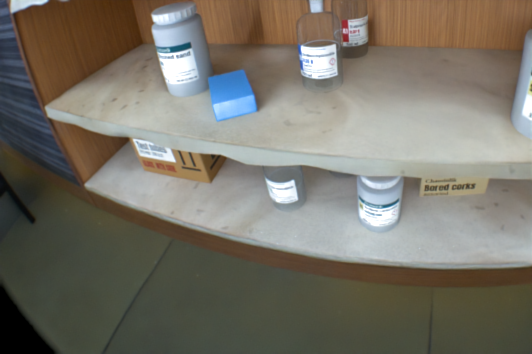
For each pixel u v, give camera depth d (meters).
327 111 0.527
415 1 0.719
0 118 0.724
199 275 0.564
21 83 0.558
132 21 0.876
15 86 0.577
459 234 0.548
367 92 0.577
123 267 0.549
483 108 0.503
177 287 0.529
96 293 0.464
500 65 0.643
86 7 0.695
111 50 0.797
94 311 0.417
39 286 0.402
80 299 0.431
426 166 0.402
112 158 0.779
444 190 0.638
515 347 0.375
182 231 0.618
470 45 0.736
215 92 0.531
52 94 0.594
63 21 0.622
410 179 0.701
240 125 0.499
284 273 0.582
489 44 0.725
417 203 0.634
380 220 0.554
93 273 0.511
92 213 0.683
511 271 0.479
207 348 0.412
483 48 0.732
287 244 0.557
